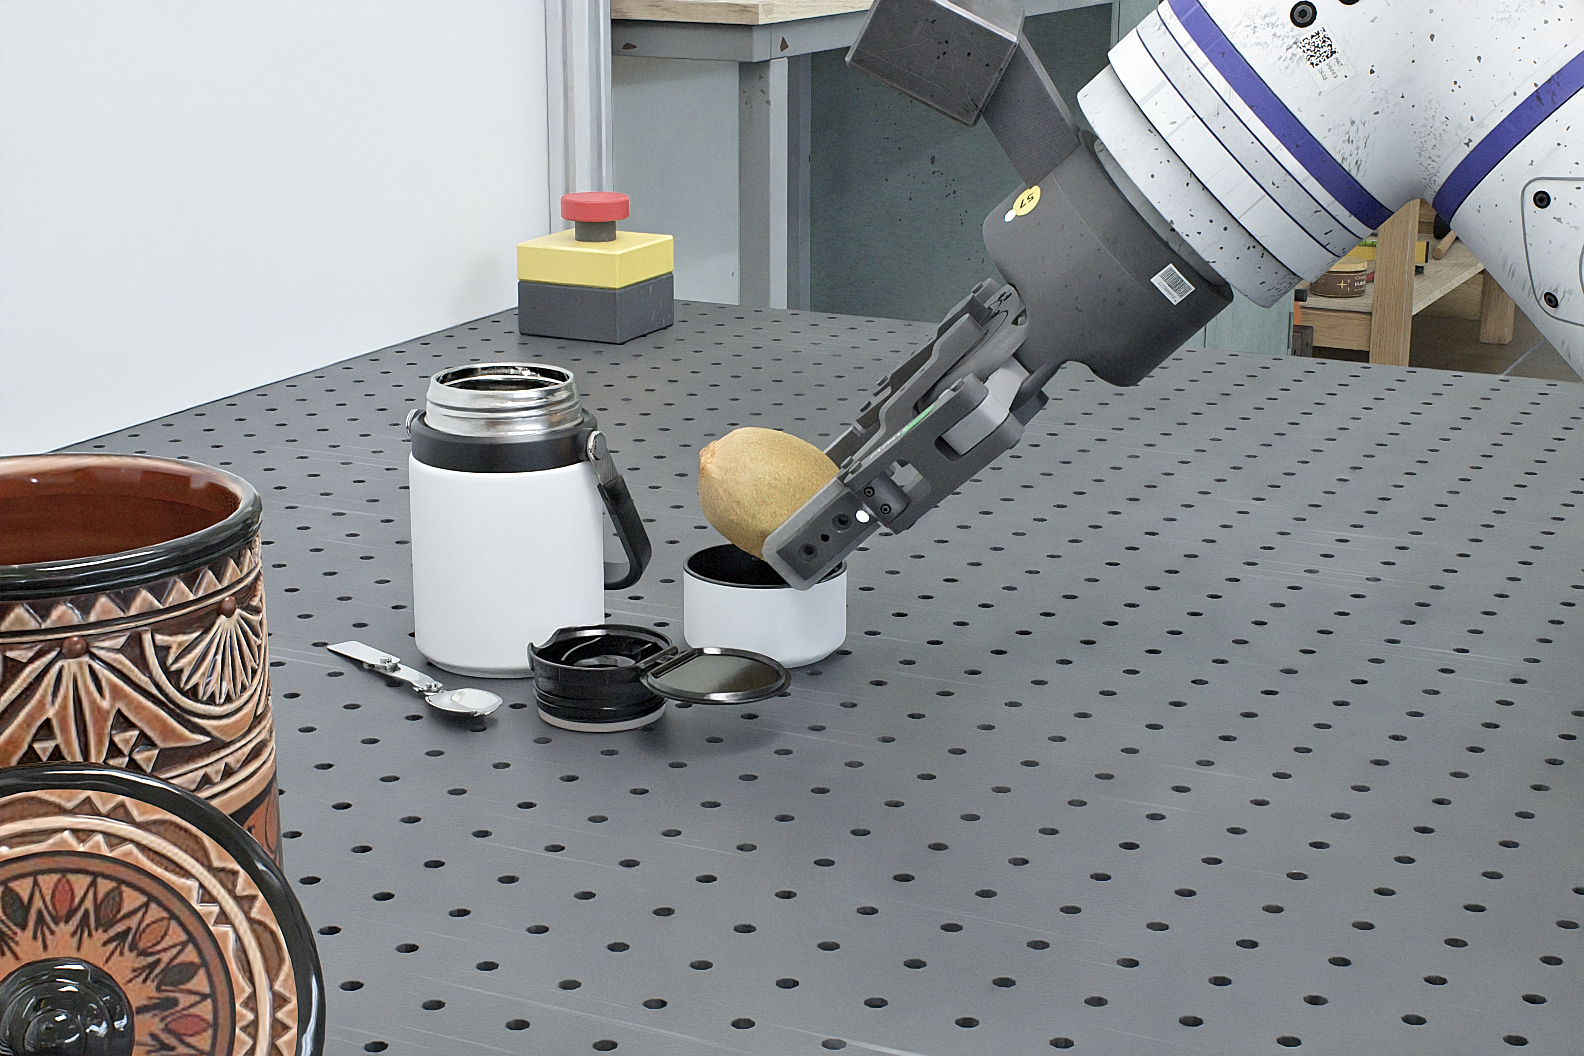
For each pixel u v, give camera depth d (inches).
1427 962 26.34
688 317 60.57
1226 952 26.56
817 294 139.23
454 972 26.03
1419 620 37.67
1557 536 42.15
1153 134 30.90
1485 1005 25.38
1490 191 29.75
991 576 39.80
